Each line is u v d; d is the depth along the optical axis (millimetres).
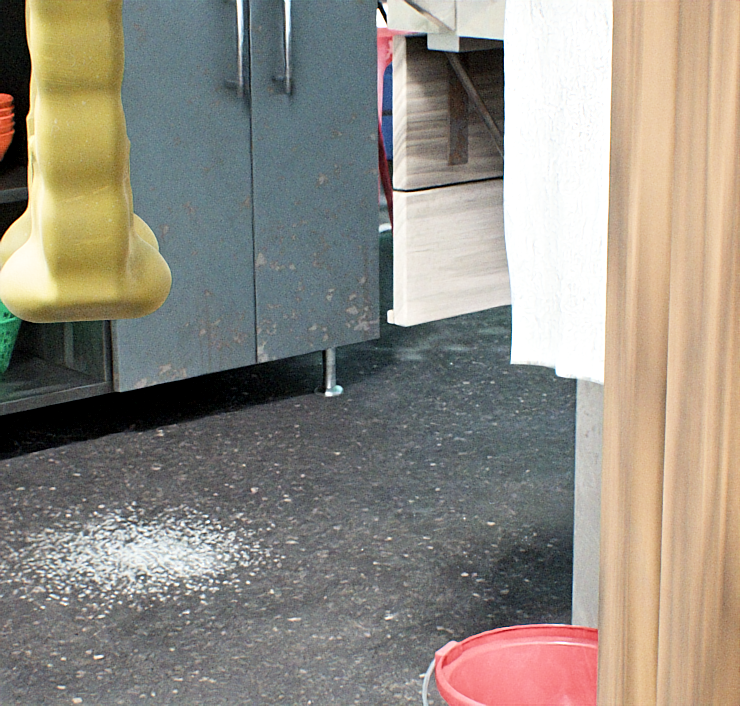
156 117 2935
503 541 2627
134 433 3141
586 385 1889
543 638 1860
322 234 3188
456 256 1825
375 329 3303
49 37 397
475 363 3557
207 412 3257
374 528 2682
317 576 2505
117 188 415
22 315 429
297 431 3144
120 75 405
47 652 2275
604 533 323
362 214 3235
